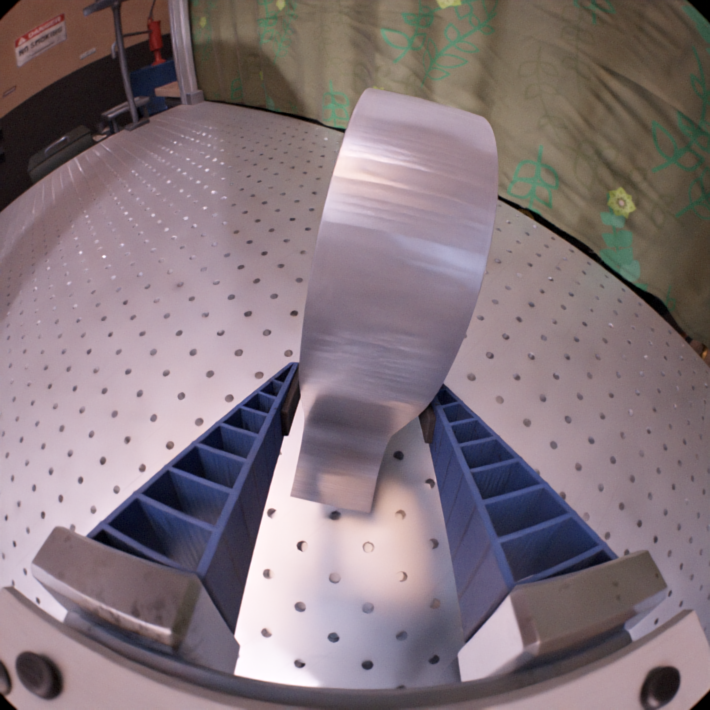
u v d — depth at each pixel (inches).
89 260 11.78
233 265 11.24
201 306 10.18
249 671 4.78
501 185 14.30
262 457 2.89
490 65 10.26
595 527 6.52
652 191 8.58
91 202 15.01
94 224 13.48
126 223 13.20
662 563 5.51
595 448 7.76
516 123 11.51
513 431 8.11
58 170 20.40
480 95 11.90
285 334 9.63
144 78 44.24
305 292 10.54
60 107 42.38
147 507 1.98
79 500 6.51
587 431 8.05
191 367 8.94
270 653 5.10
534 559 2.12
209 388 8.61
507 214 13.74
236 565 2.04
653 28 3.43
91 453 7.29
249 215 12.98
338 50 14.69
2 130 31.78
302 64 16.99
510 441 7.96
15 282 11.38
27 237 13.80
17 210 16.88
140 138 21.11
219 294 10.47
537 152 11.97
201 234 12.32
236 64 21.46
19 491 6.20
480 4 8.10
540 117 10.64
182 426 7.97
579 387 8.85
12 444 6.98
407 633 5.47
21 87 28.22
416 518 6.96
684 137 5.94
